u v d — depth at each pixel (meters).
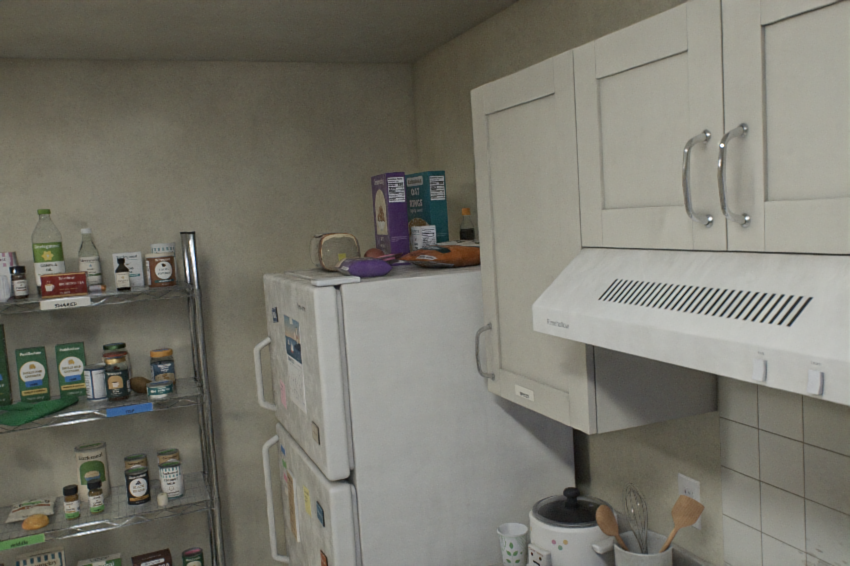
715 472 1.674
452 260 2.090
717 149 1.133
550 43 2.121
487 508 2.024
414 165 3.119
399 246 2.374
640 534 1.760
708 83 1.137
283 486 2.477
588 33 1.952
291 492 2.299
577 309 1.318
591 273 1.383
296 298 2.007
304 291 1.909
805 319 0.916
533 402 1.732
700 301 1.088
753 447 1.555
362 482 1.889
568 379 1.583
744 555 1.609
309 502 2.098
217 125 2.823
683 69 1.194
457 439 1.978
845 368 0.828
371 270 1.968
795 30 0.997
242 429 2.930
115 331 2.740
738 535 1.619
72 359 2.595
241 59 2.805
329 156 2.986
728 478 1.630
